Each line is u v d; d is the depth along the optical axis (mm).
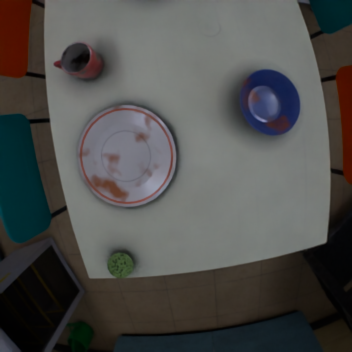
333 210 1332
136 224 622
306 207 585
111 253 645
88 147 577
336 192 1307
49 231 1484
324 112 530
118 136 573
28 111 1330
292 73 518
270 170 573
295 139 552
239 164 575
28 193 649
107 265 655
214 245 621
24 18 578
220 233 613
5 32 509
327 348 1174
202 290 1497
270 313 1521
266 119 539
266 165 571
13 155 602
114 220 624
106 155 584
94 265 658
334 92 1181
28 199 645
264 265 1435
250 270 1447
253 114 539
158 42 528
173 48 529
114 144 578
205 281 1480
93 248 646
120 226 626
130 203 592
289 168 568
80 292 1489
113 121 563
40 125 1344
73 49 476
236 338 1370
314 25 1096
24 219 614
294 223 596
